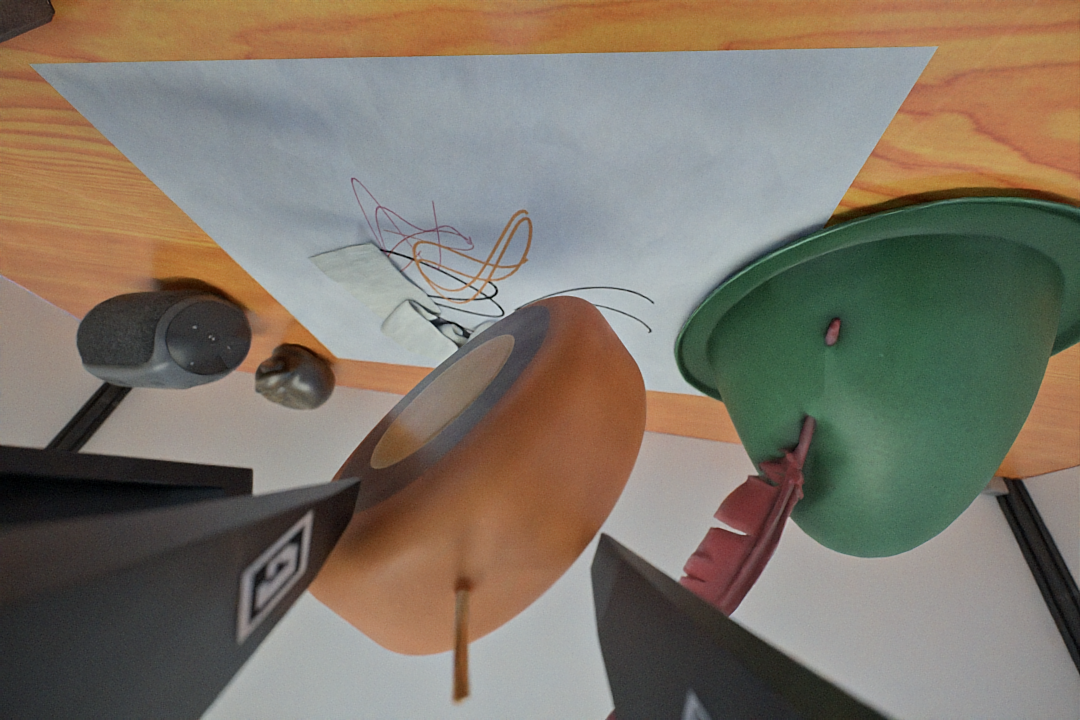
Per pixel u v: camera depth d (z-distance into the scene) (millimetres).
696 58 152
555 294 286
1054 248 191
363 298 325
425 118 189
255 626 59
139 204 273
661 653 60
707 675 51
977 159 167
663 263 244
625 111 172
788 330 224
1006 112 151
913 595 384
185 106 203
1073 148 158
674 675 56
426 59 167
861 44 141
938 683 347
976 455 192
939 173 174
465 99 178
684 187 198
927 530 208
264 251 296
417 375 446
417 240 260
